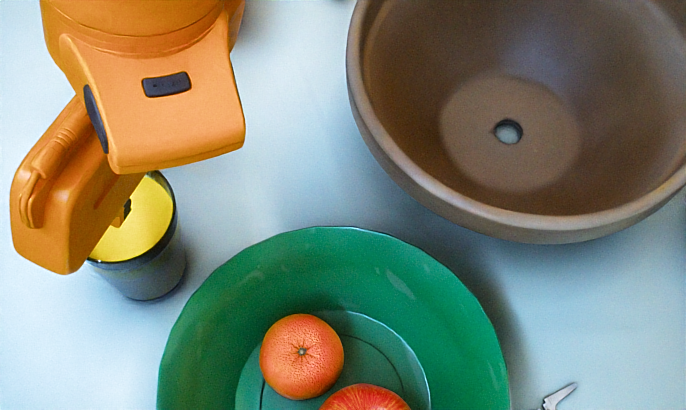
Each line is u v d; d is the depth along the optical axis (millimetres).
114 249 578
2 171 716
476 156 717
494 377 585
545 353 656
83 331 659
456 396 611
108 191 452
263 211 704
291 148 729
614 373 650
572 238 581
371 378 637
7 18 782
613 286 680
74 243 435
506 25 737
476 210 566
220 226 698
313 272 642
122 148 372
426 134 709
